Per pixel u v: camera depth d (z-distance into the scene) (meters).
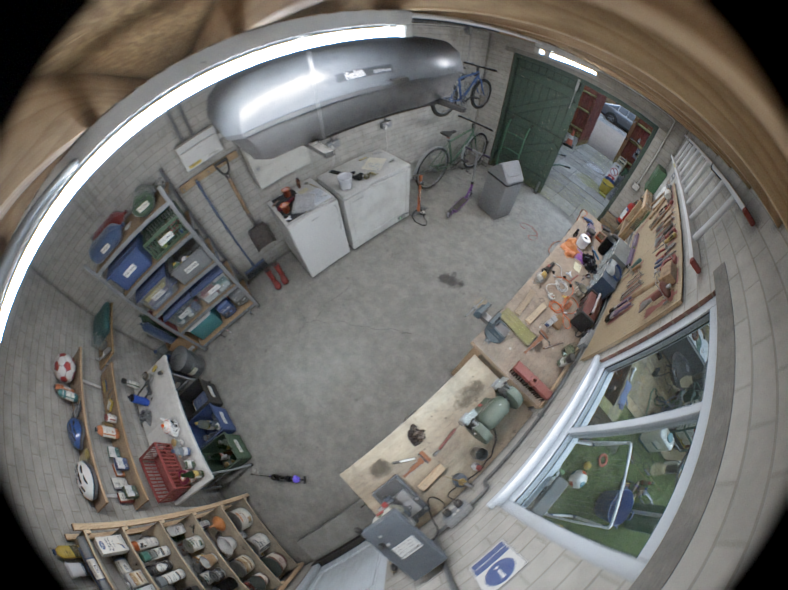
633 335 0.843
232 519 1.347
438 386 2.260
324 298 2.686
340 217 2.407
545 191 3.661
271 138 0.675
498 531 0.600
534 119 2.725
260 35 0.241
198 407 2.001
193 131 1.212
